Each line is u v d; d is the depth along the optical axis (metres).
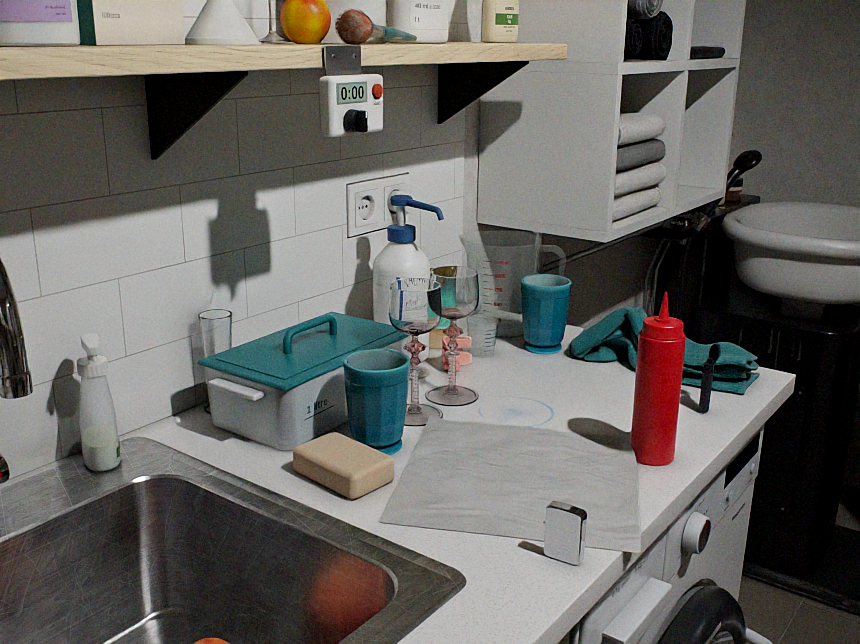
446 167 1.571
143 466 1.036
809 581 2.360
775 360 2.267
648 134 1.634
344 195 1.370
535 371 1.347
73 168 0.997
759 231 2.117
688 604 1.187
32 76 0.730
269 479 1.015
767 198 2.694
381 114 1.049
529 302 1.395
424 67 1.467
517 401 1.237
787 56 2.563
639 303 2.425
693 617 1.163
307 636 0.934
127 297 1.088
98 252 1.043
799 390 2.248
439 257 1.606
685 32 1.661
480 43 1.333
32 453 1.023
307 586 0.919
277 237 1.272
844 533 2.590
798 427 2.272
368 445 1.067
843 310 2.348
